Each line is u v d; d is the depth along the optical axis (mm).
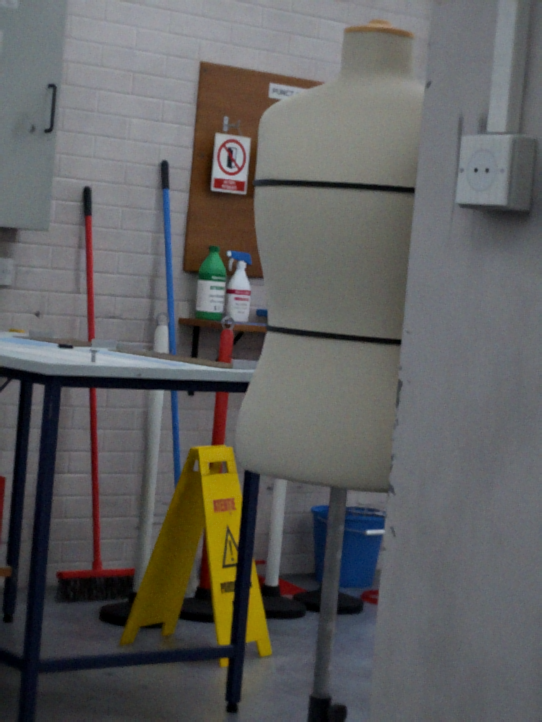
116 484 6177
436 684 2287
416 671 2316
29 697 4157
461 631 2256
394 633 2350
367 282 2642
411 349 2345
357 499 6872
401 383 2357
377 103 2672
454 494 2274
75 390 6039
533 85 2195
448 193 2302
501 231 2228
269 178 2742
